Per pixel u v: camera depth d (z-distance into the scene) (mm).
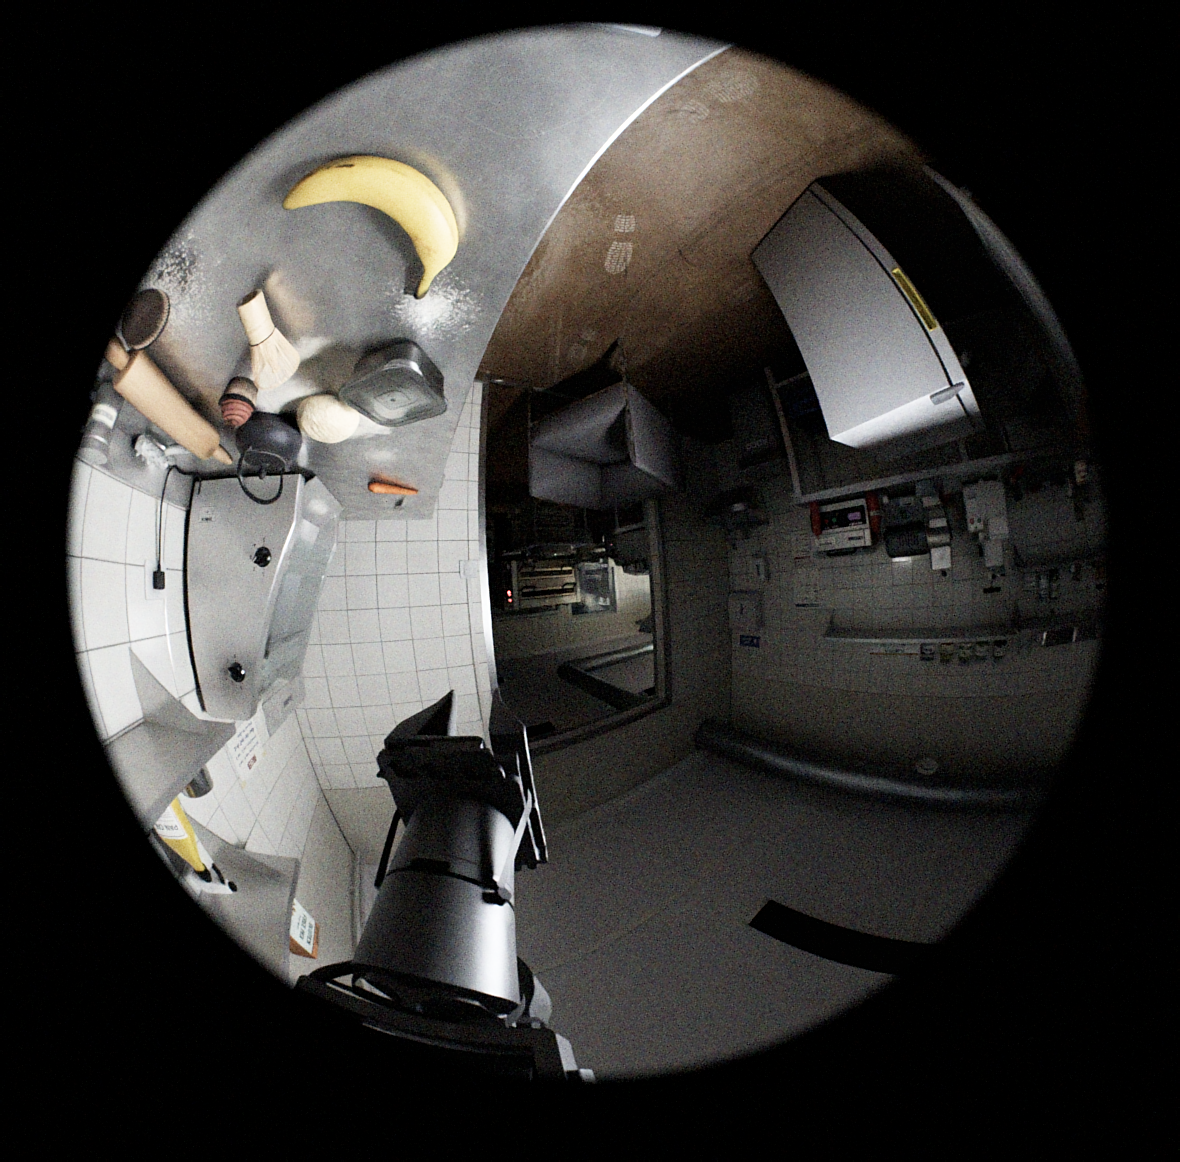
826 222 355
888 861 465
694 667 2171
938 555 887
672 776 1914
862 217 320
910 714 1080
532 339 1285
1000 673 535
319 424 303
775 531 2115
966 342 443
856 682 1485
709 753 2153
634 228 674
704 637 2259
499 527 6088
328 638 989
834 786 1126
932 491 958
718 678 2336
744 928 522
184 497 271
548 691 4058
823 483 1705
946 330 477
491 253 174
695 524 2309
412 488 786
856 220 264
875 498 1023
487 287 214
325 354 226
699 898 785
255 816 280
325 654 970
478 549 1417
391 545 1194
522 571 5255
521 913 761
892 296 312
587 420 1433
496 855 85
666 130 260
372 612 1118
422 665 1212
